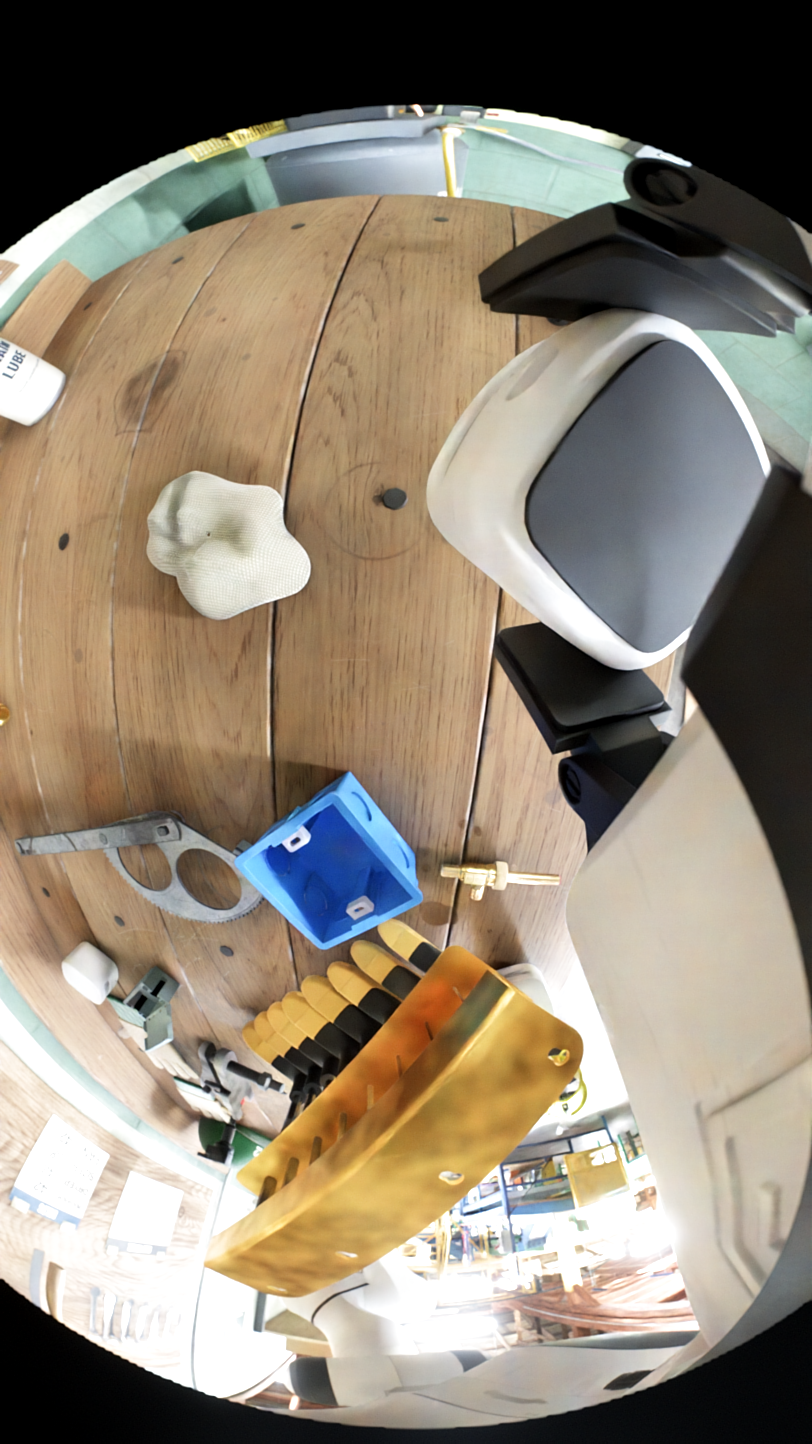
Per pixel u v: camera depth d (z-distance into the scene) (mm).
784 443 617
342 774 218
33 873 248
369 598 185
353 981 240
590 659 74
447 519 56
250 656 193
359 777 219
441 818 229
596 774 59
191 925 261
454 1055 109
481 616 189
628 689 67
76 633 178
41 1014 225
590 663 73
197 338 106
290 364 128
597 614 53
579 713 65
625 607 52
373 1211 76
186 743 208
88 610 174
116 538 160
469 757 216
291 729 208
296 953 269
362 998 237
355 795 206
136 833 209
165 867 240
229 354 118
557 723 65
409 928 244
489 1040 110
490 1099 102
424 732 211
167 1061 359
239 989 289
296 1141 141
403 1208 78
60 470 129
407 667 198
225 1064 306
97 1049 305
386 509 168
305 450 153
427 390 141
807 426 430
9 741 200
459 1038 117
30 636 173
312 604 185
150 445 138
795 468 710
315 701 203
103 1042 323
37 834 232
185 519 141
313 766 216
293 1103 220
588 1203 1536
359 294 105
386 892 212
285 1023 257
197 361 116
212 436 143
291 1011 245
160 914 259
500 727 211
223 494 144
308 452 154
